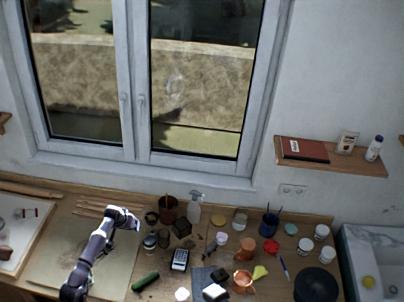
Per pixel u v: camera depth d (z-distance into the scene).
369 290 1.412
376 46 1.133
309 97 1.319
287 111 1.378
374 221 1.748
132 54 1.383
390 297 1.602
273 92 1.378
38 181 1.865
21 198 1.745
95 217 1.730
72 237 1.605
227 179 1.737
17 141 1.715
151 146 1.721
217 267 1.533
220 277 1.437
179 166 1.738
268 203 1.642
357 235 1.696
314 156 1.328
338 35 1.135
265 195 1.719
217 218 1.772
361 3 1.042
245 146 1.594
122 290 1.392
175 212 1.686
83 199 1.841
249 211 1.775
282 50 1.256
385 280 1.698
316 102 1.329
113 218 1.046
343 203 1.685
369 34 1.109
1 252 1.387
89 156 1.812
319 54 1.195
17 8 1.278
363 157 1.362
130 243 1.606
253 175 1.707
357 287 1.434
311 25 1.129
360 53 1.163
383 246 1.672
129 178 1.773
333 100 1.311
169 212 1.656
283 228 1.752
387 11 1.039
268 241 1.607
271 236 1.686
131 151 1.715
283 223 1.781
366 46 1.141
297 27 1.143
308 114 1.372
